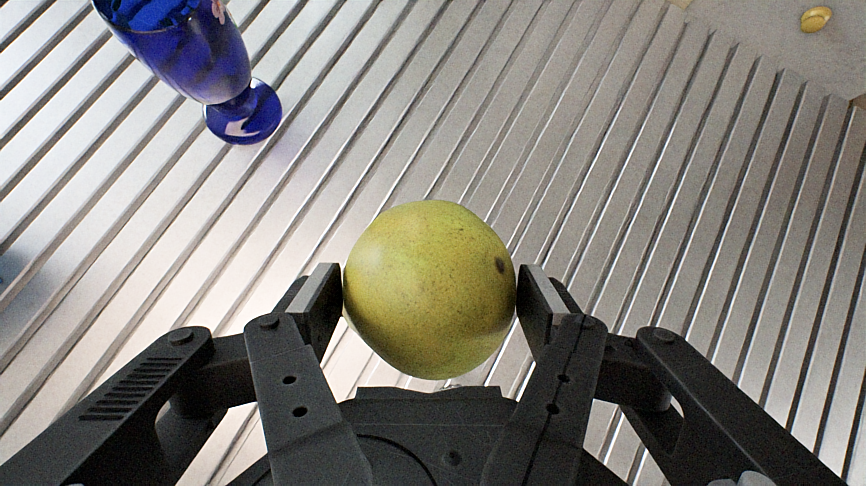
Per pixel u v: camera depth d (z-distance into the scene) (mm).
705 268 427
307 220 376
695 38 481
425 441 67
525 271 134
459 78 430
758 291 417
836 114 482
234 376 92
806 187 453
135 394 73
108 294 346
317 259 370
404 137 407
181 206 373
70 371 326
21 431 313
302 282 129
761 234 433
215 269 357
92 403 71
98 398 73
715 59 478
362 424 70
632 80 462
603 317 391
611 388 99
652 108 452
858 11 468
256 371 73
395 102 414
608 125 454
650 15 480
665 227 421
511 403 76
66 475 58
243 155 382
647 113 454
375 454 64
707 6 548
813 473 62
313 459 54
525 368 382
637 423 97
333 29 424
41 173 356
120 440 67
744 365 399
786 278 425
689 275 412
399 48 429
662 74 478
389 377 354
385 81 418
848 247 443
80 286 340
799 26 512
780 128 467
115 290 351
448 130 414
